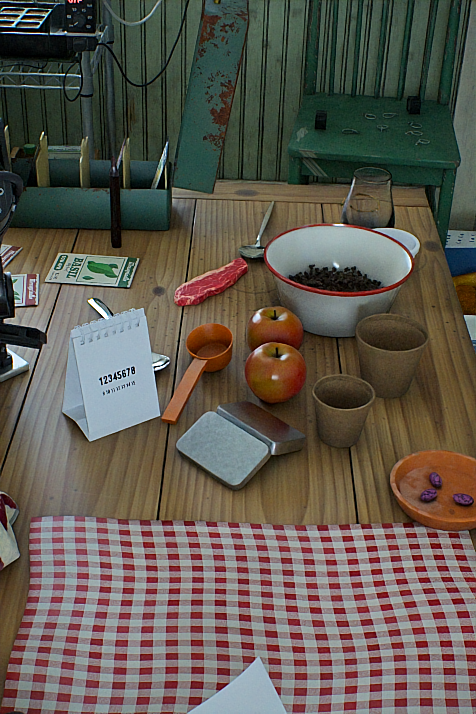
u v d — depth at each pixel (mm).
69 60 2587
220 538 1002
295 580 959
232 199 1645
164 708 837
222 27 1381
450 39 2828
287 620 916
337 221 1590
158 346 1283
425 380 1240
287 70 3010
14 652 871
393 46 2969
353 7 2911
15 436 1126
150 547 988
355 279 1389
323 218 1601
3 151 933
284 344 1179
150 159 3164
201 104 1437
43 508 1032
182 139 1464
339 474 1090
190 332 1240
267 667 872
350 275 1386
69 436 1129
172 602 929
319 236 1399
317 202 1646
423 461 1094
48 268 1439
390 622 921
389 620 922
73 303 1363
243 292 1401
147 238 1523
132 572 961
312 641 899
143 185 1614
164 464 1110
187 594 938
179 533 1003
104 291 1391
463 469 1091
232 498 1053
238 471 1066
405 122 2778
